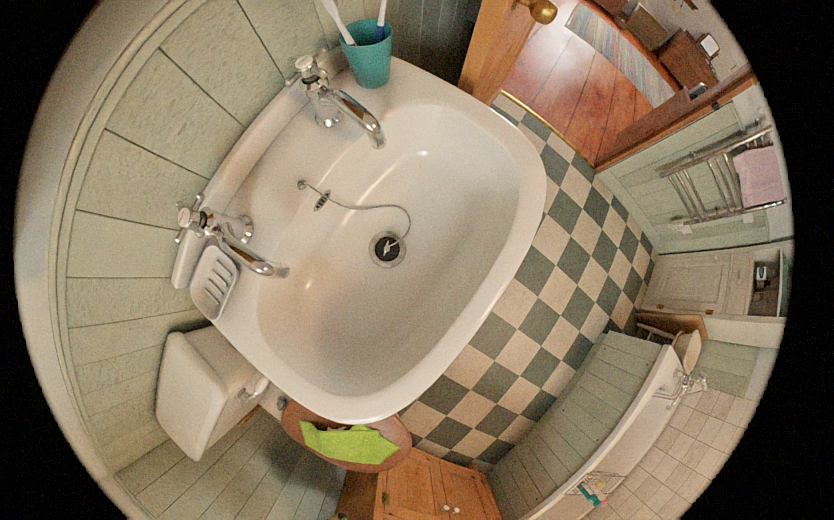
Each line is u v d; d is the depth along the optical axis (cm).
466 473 87.0
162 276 26.2
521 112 120.4
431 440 104.1
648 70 132.3
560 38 129.5
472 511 56.8
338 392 30.3
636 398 54.9
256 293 30.8
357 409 29.2
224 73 18.7
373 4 28.1
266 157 32.4
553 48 127.5
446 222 45.5
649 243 113.6
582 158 118.2
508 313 110.6
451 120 35.4
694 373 49.9
